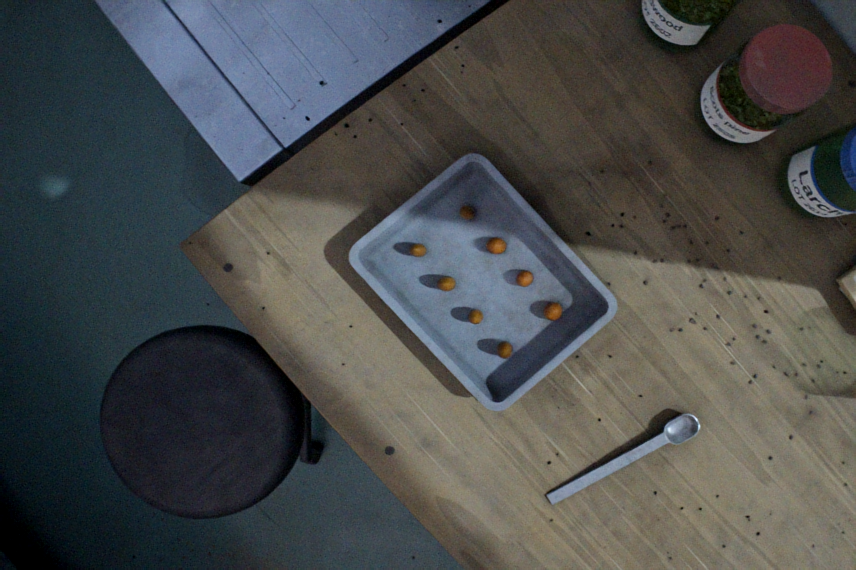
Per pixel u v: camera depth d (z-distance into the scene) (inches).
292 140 21.53
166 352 32.43
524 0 21.84
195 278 53.37
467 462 21.08
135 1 20.98
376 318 20.90
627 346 21.85
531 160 21.68
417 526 54.90
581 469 21.52
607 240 21.89
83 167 52.44
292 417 33.40
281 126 21.50
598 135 21.98
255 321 20.42
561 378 21.55
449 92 21.43
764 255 22.54
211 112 21.21
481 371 21.05
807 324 22.64
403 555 54.65
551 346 21.31
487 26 21.66
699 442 22.03
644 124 22.18
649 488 21.77
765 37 17.37
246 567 52.98
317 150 20.85
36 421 51.17
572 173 21.83
